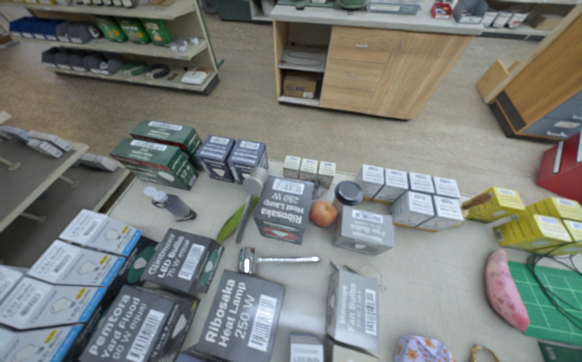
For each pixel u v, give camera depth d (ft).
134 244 1.545
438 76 5.201
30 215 4.296
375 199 2.084
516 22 9.620
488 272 1.651
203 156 1.949
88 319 1.286
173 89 8.024
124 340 1.166
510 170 5.627
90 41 7.155
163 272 1.433
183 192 2.239
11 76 8.995
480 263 1.772
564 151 5.245
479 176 5.533
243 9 11.396
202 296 1.668
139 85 8.290
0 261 4.012
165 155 1.871
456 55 4.731
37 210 4.652
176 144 2.011
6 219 3.331
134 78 7.871
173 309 1.275
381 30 4.669
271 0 10.979
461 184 5.399
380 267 1.768
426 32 4.504
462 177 5.525
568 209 1.647
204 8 12.816
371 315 1.264
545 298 1.610
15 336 0.953
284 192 1.605
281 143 6.372
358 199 1.783
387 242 1.517
